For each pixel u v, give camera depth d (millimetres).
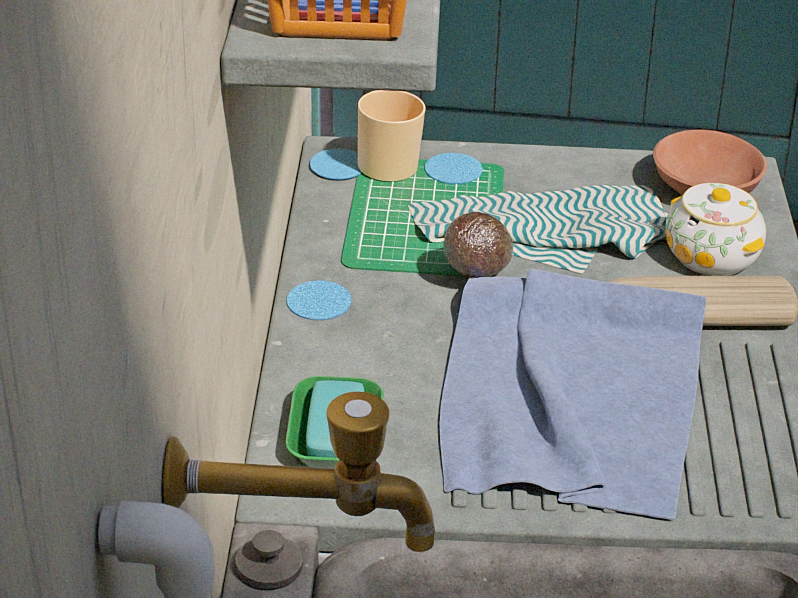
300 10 1293
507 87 3186
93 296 849
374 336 1712
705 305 1712
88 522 857
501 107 3214
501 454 1532
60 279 771
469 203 1907
